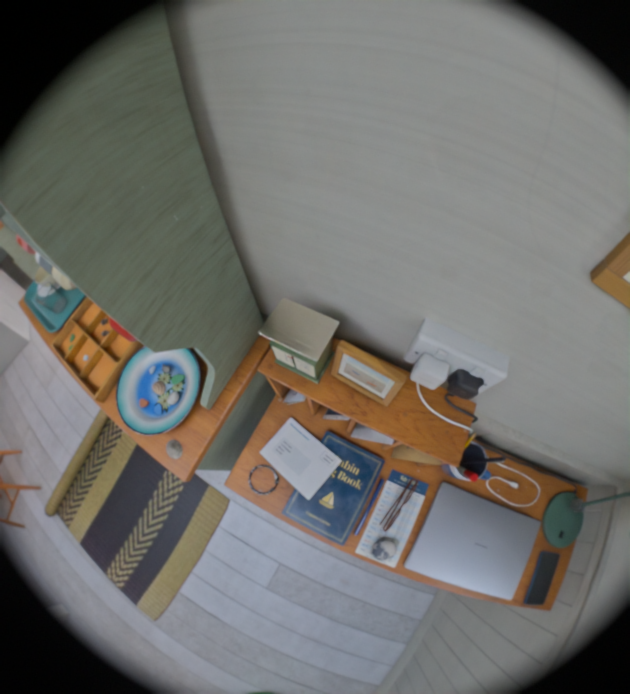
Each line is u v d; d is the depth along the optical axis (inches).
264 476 22.63
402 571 19.14
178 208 10.52
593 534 18.18
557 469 23.10
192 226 11.84
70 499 42.16
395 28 4.43
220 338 18.64
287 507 20.93
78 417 51.25
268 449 23.60
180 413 20.26
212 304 16.19
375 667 31.81
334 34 5.09
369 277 14.37
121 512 43.03
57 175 4.98
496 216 8.18
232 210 14.53
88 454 47.58
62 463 45.68
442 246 10.48
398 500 21.94
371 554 19.27
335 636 35.35
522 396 16.42
